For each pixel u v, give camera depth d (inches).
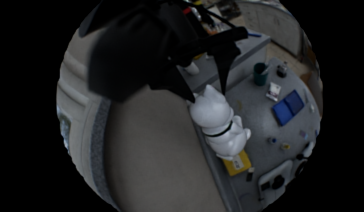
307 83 16.68
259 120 11.77
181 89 5.63
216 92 5.16
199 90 17.54
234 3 67.53
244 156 8.93
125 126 5.24
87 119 3.52
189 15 9.08
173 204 3.18
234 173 8.43
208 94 5.38
